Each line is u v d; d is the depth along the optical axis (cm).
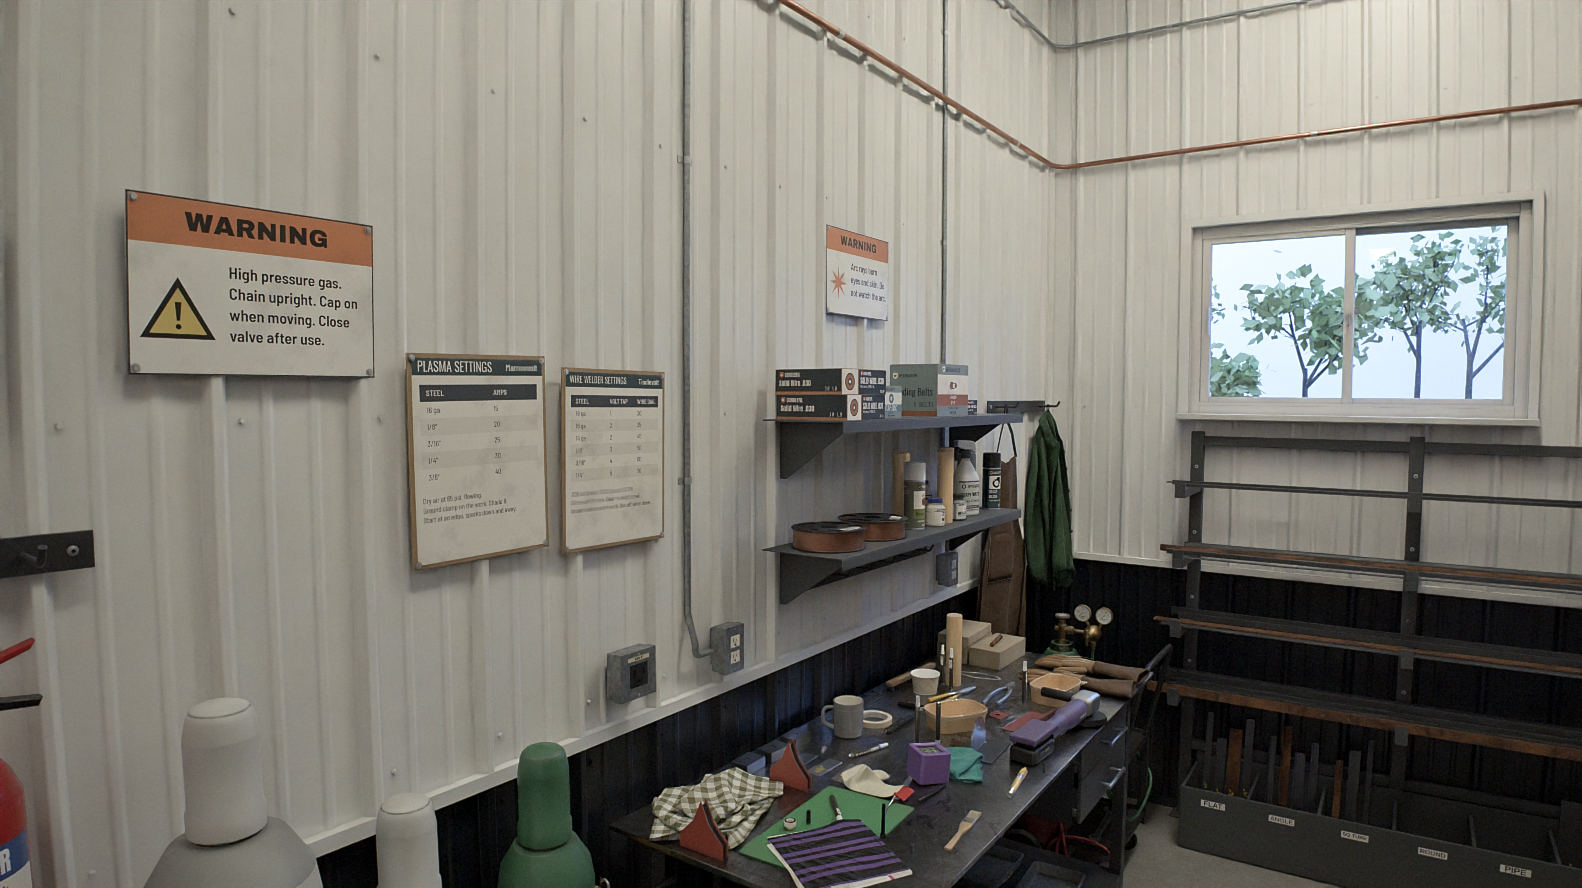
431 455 154.5
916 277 303.9
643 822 191.2
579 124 179.4
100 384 115.4
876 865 172.8
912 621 310.5
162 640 122.4
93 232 113.7
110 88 114.6
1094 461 405.9
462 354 158.9
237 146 128.4
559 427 180.7
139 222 116.7
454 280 159.6
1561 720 308.8
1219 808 344.7
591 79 183.8
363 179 142.8
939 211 316.0
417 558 153.0
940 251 318.3
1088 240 402.8
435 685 159.2
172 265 120.3
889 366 290.8
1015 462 363.4
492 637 169.0
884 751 230.9
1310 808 350.1
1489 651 306.6
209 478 126.2
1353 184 341.0
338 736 144.4
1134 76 386.8
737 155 223.2
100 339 115.2
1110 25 392.0
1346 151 341.7
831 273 256.9
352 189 142.3
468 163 160.5
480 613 165.0
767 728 242.4
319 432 140.4
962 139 326.1
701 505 217.4
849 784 208.5
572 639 184.3
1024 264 383.1
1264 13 355.7
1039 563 392.7
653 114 196.5
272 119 132.3
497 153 165.9
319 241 137.2
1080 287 404.9
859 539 232.5
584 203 183.8
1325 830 323.0
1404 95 329.2
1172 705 388.9
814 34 249.5
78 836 114.2
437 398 155.1
